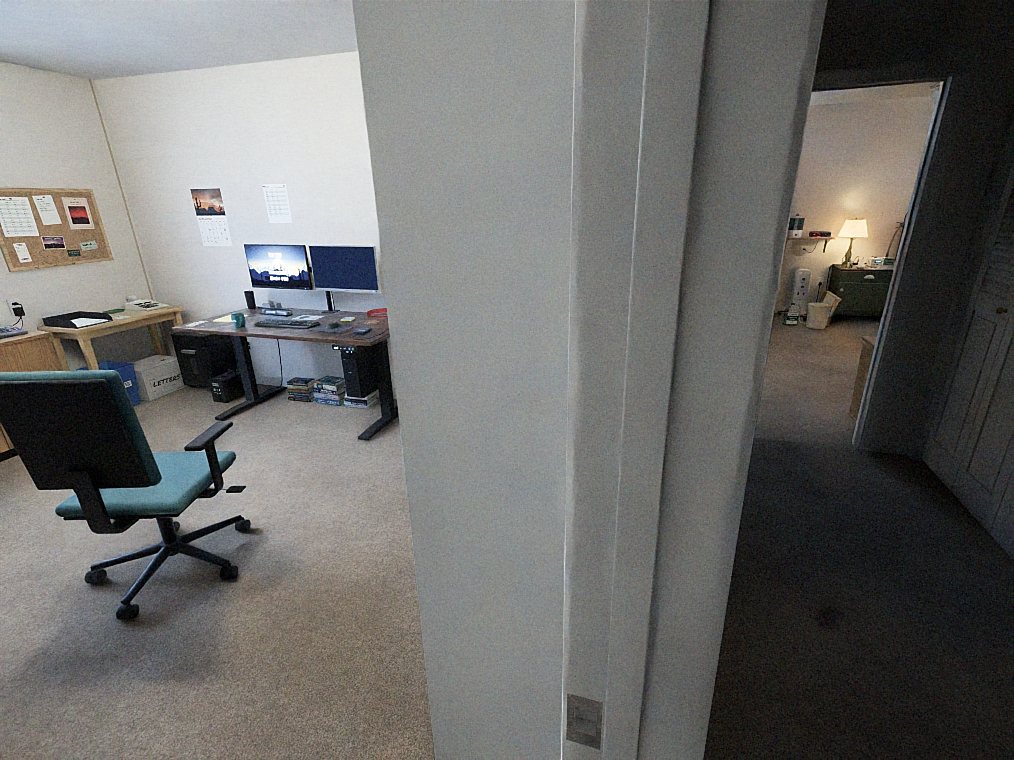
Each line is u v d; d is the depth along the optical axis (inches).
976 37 94.00
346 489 111.70
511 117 22.77
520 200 23.89
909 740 59.17
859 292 235.10
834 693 64.61
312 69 133.78
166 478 83.26
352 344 122.48
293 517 102.32
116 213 164.60
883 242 239.75
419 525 32.97
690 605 16.14
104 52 127.56
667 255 12.39
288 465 122.41
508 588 32.45
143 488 80.53
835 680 66.29
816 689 65.14
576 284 14.15
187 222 163.40
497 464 29.44
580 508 16.17
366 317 146.07
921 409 116.48
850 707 62.88
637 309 13.05
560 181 23.06
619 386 14.37
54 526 101.60
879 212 236.32
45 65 139.30
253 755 58.92
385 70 23.77
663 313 12.89
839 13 98.45
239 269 163.48
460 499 31.18
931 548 89.96
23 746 60.87
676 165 11.68
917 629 73.71
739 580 83.27
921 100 218.85
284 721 62.57
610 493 15.64
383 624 76.18
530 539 30.57
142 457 71.20
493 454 29.29
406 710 63.45
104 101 157.23
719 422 13.84
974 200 101.79
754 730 60.36
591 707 18.97
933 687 65.28
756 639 72.38
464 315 26.83
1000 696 64.12
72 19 104.75
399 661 70.09
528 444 28.34
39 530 100.50
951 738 59.36
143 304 166.82
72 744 60.86
